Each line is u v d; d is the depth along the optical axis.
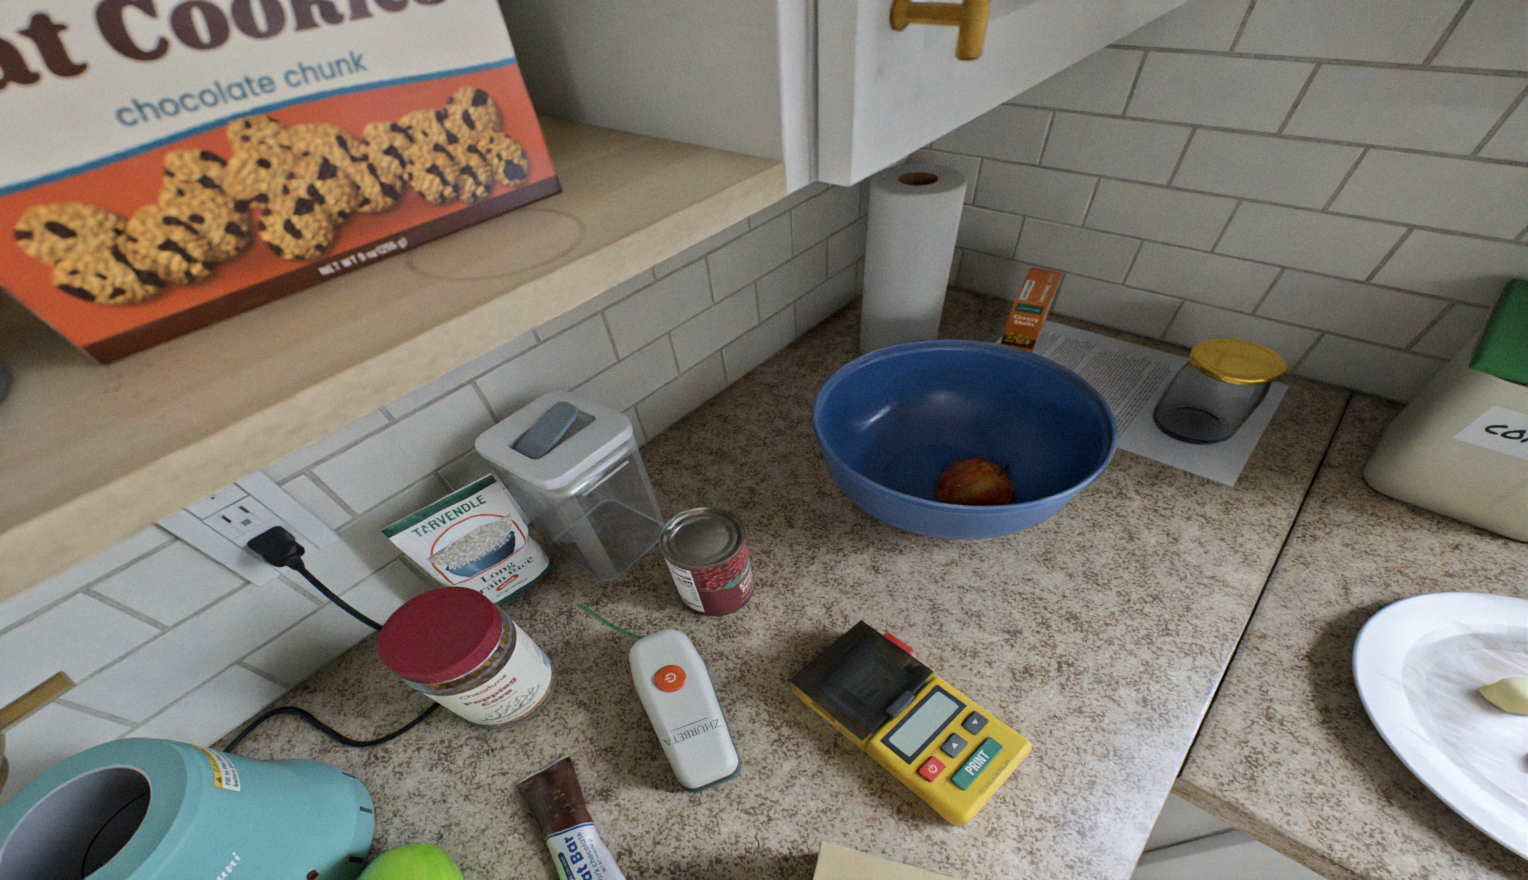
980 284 1.003
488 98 0.236
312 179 0.212
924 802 0.496
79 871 0.392
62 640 0.437
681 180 0.279
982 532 0.591
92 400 0.188
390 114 0.217
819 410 0.665
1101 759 0.509
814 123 0.288
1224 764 0.500
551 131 0.342
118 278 0.192
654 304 0.695
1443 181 0.615
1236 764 0.500
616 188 0.278
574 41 0.311
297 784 0.466
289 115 0.199
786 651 0.596
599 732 0.553
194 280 0.205
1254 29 0.619
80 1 0.158
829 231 0.875
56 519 0.156
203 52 0.178
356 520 0.560
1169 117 0.708
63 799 0.387
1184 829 0.613
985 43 0.321
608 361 0.688
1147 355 0.875
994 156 0.852
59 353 0.209
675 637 0.561
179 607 0.484
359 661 0.620
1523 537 0.617
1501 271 0.635
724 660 0.594
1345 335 0.756
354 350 0.198
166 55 0.174
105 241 0.186
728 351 0.844
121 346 0.201
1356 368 0.772
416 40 0.211
